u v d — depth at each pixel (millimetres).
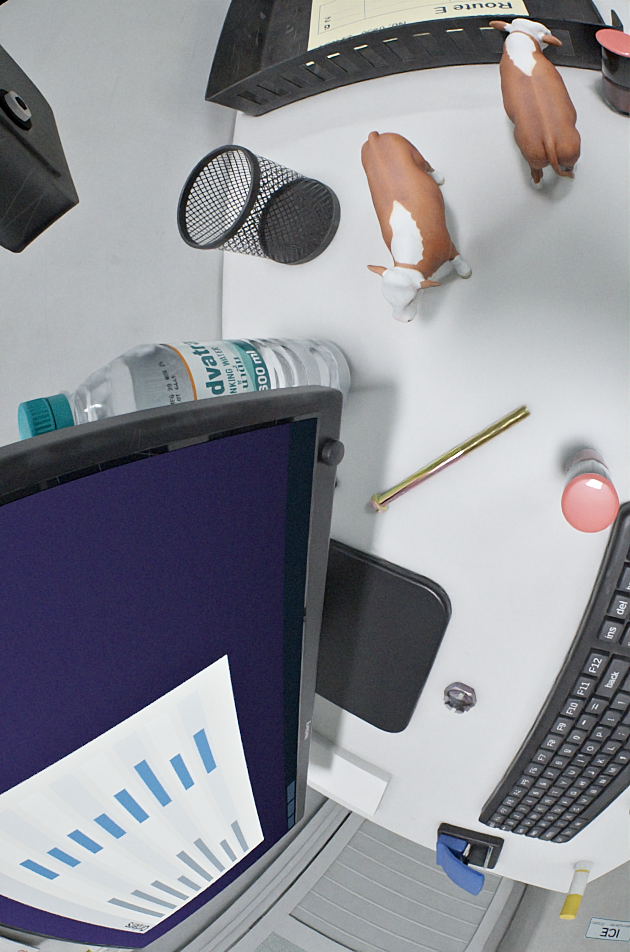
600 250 159
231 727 199
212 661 166
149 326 284
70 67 77
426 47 123
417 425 278
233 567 157
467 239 203
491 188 176
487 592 294
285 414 150
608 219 145
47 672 96
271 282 297
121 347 270
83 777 116
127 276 246
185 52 140
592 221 152
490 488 264
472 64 122
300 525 185
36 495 80
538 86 82
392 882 1233
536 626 278
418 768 427
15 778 86
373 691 396
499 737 337
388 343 265
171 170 224
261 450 146
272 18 137
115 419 104
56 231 176
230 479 138
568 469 192
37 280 183
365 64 141
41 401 128
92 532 99
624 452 201
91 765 119
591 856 317
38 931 85
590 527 163
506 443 246
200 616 150
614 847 291
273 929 965
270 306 307
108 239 216
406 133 181
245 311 323
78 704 109
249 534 158
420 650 338
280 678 225
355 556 342
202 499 131
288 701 246
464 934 960
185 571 135
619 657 223
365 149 151
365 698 408
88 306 229
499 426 236
